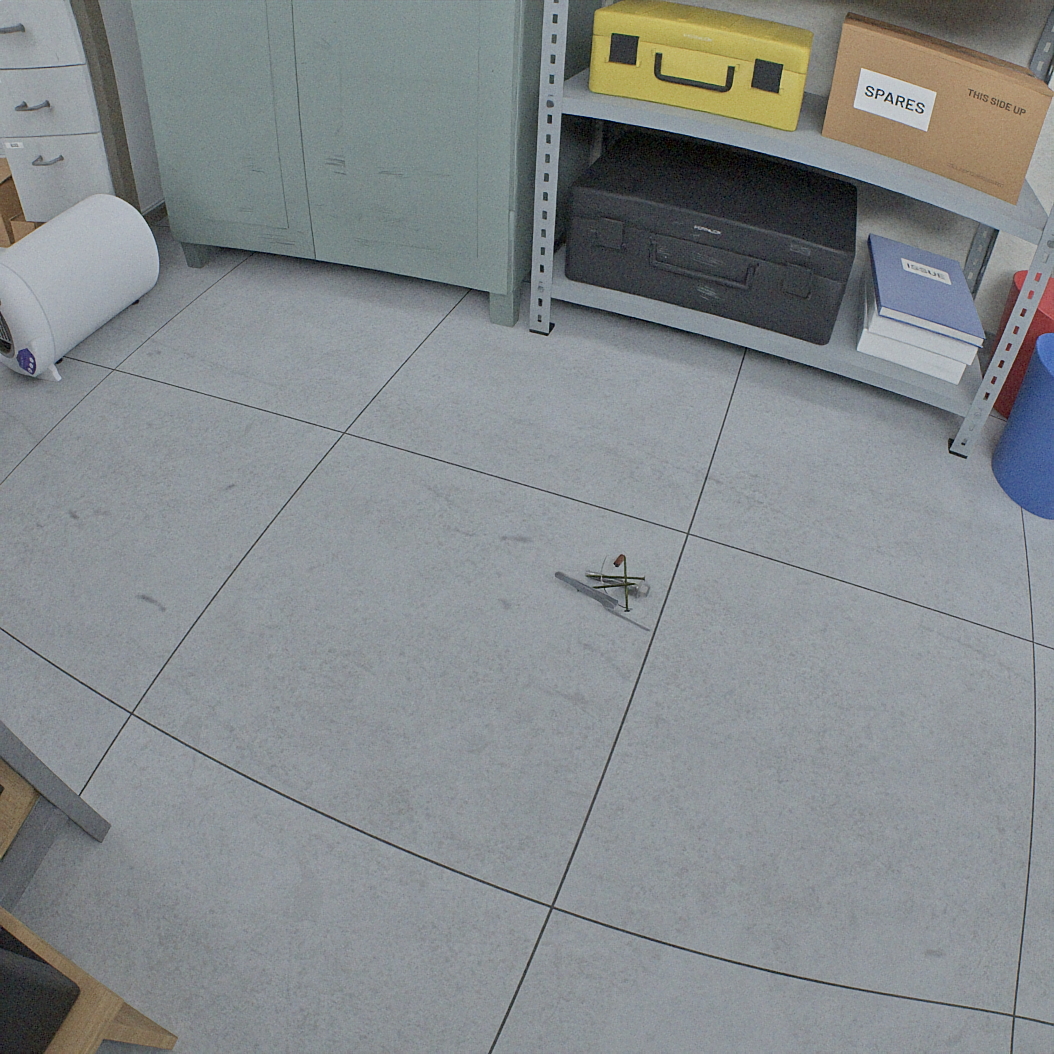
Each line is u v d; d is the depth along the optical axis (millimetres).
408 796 864
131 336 1478
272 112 1259
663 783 890
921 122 1000
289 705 933
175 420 1290
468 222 1325
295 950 724
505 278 1392
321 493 1182
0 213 1758
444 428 1295
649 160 1389
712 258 1278
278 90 1219
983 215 992
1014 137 938
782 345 1322
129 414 1301
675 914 780
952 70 910
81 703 901
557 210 1534
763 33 1019
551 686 975
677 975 731
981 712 960
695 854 830
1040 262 996
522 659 1000
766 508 1206
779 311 1304
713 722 948
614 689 976
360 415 1311
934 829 844
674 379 1420
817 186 1381
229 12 1102
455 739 918
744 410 1370
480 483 1211
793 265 1222
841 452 1310
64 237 1278
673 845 837
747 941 757
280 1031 657
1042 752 912
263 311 1535
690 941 758
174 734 888
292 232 1471
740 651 1022
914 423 1385
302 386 1362
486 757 904
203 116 1302
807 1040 672
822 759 914
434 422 1305
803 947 750
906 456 1316
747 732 939
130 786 832
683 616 1058
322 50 1133
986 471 1307
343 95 1195
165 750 872
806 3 1188
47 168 1429
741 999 710
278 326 1496
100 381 1370
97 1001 492
